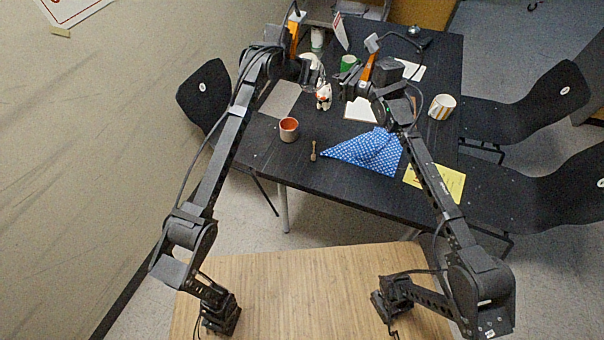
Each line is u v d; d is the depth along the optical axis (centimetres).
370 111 124.7
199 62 144.8
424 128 118.5
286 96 245.7
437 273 51.3
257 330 89.4
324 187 101.3
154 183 139.6
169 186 151.8
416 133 59.6
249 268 101.2
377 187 101.0
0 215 80.8
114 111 106.1
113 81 102.0
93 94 96.3
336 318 91.2
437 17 244.3
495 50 285.6
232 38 167.1
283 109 235.5
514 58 276.7
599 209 99.3
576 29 308.9
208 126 149.2
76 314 117.6
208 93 145.4
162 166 141.5
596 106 201.7
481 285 44.0
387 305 84.3
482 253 47.0
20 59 74.5
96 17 89.7
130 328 139.4
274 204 180.8
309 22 223.8
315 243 164.7
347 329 89.3
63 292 108.4
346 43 151.4
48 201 92.6
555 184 123.1
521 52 282.9
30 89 78.6
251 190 187.4
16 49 73.1
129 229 132.5
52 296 104.4
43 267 97.7
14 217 84.4
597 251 160.0
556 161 199.2
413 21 254.1
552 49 285.6
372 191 100.0
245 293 96.1
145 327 139.6
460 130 157.3
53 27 79.3
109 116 104.7
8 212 82.5
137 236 139.3
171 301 146.6
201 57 145.1
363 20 175.9
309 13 229.6
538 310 142.1
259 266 101.6
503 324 46.8
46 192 91.1
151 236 149.8
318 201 181.8
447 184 101.2
